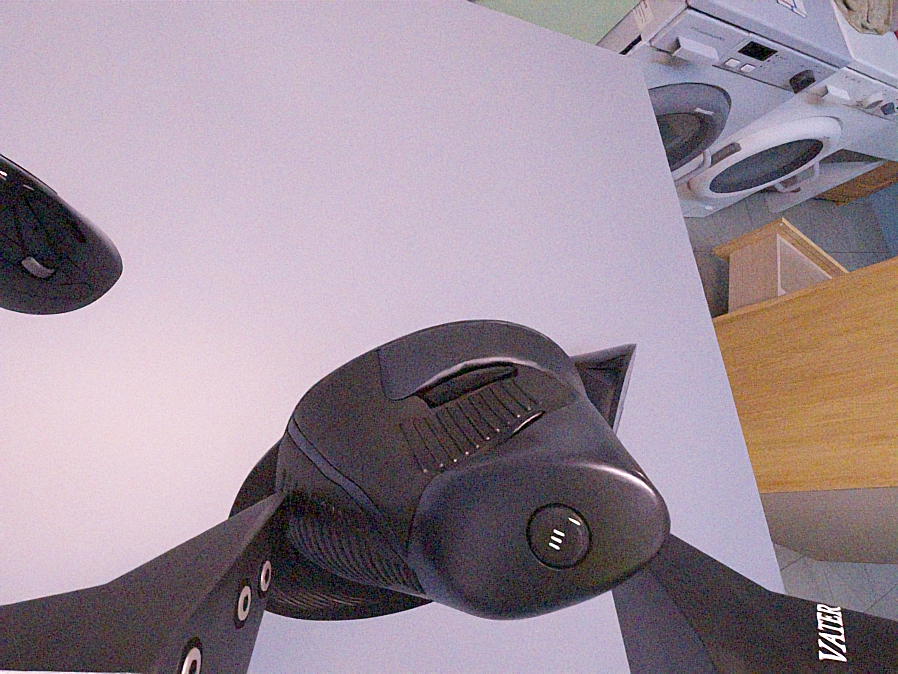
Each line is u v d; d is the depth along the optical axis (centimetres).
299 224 45.2
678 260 70.7
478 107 59.6
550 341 13.4
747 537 63.1
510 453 8.6
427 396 12.0
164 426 36.3
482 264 53.9
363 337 45.4
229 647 9.3
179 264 39.5
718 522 61.3
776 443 155.5
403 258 49.4
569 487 7.9
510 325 13.3
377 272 47.7
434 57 58.2
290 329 42.4
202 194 41.7
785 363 163.4
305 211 45.8
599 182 66.7
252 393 39.7
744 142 162.9
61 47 39.3
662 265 68.7
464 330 13.0
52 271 32.7
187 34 44.6
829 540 181.0
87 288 35.2
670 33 104.5
